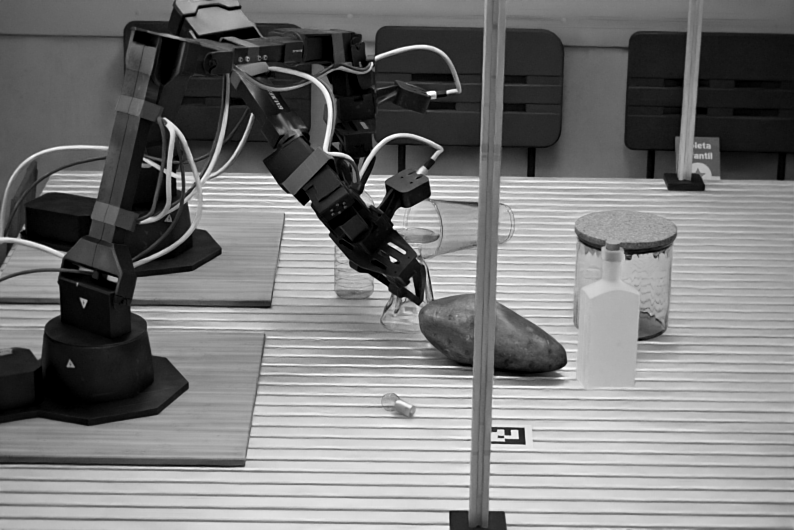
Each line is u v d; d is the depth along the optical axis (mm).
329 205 2498
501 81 1933
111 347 2356
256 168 4728
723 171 4692
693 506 2180
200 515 2144
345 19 4584
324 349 2592
